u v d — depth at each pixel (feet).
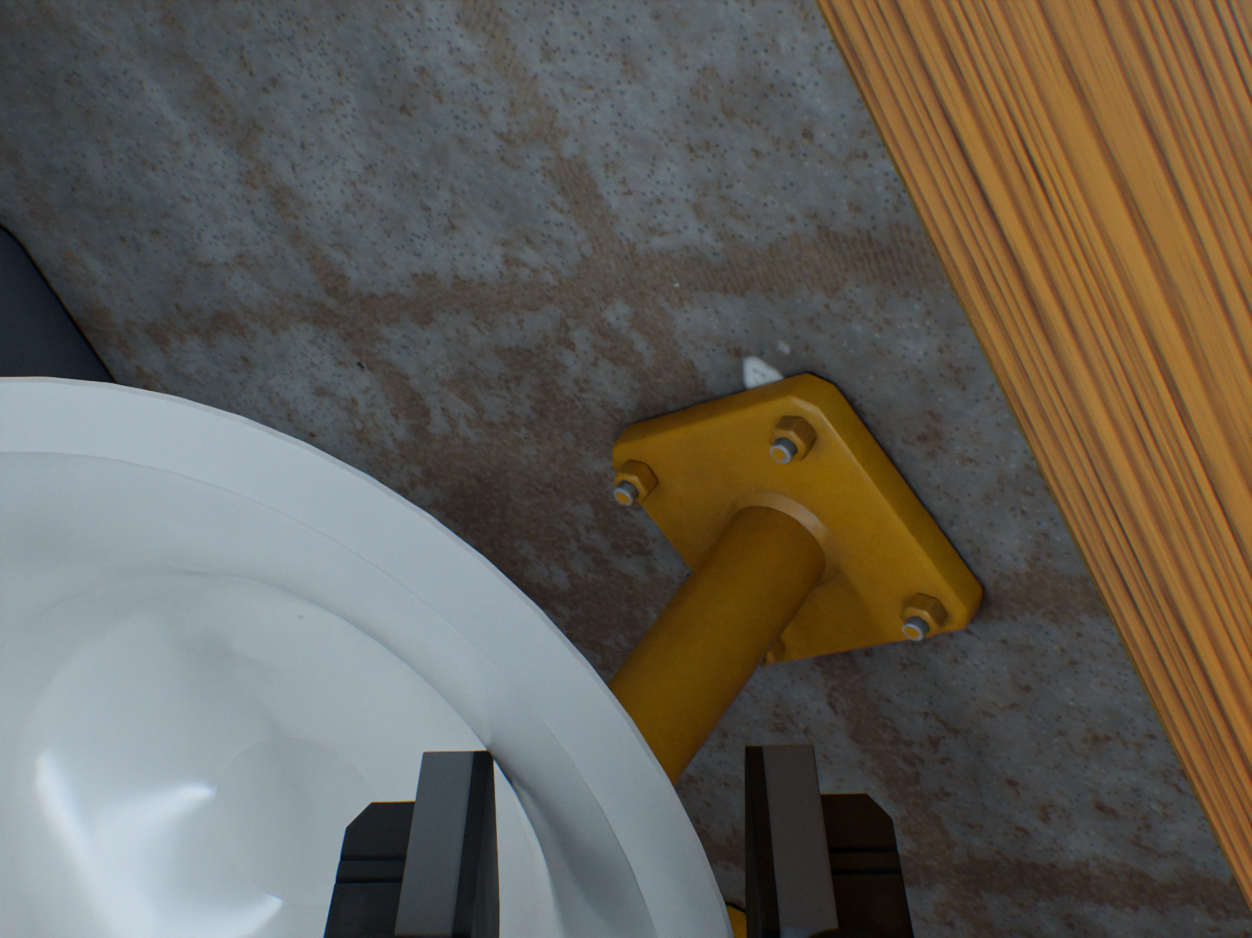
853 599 6.478
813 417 6.114
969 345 5.841
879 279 5.855
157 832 0.992
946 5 1.280
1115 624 1.511
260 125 6.663
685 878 0.769
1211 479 1.394
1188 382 1.357
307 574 0.821
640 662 6.052
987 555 6.269
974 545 6.270
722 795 7.554
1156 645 1.502
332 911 0.781
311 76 6.432
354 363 7.122
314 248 6.880
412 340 6.916
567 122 6.057
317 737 0.971
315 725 0.965
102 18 6.718
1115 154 1.285
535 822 0.844
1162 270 1.317
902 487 6.227
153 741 0.978
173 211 7.105
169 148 6.929
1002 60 1.284
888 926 0.767
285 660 0.949
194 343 7.470
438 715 0.930
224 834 0.996
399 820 0.831
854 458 6.148
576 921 0.844
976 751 6.790
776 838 0.790
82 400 0.780
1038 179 1.321
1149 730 6.374
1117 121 1.271
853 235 5.808
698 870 0.767
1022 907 7.133
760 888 0.763
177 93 6.757
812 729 7.109
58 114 7.093
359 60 6.299
